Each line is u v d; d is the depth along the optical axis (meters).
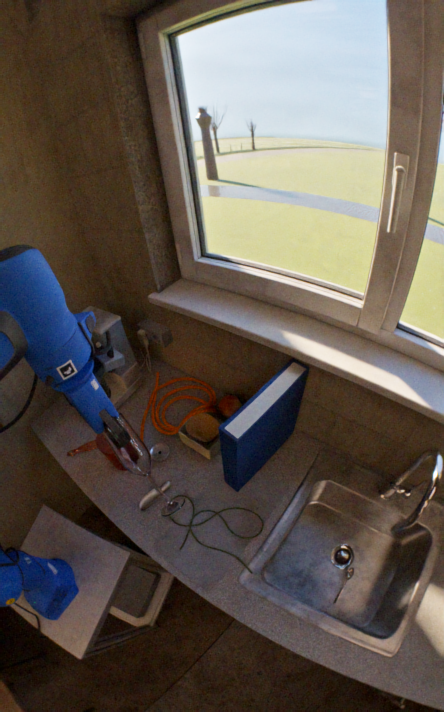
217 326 0.806
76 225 0.946
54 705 0.647
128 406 1.082
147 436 0.977
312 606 0.622
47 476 1.280
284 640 0.464
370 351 0.635
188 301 0.874
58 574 0.602
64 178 0.805
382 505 0.676
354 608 0.583
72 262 1.008
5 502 1.079
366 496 0.709
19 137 0.588
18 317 0.257
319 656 0.410
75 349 0.330
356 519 0.800
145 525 0.748
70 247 0.970
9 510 1.109
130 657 0.944
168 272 0.930
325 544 0.767
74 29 0.330
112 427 0.396
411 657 0.327
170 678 0.852
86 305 1.151
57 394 1.190
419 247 0.432
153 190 0.726
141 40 0.373
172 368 1.201
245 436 0.589
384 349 0.633
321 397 0.756
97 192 0.770
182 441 0.939
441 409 0.482
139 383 1.134
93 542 0.746
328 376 0.691
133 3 0.270
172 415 1.030
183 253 0.868
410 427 0.592
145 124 0.582
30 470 1.174
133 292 1.033
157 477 0.862
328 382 0.704
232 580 0.609
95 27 0.315
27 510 1.214
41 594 0.531
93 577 0.660
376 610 0.554
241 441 0.587
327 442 0.866
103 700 0.723
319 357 0.643
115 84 0.447
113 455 0.796
